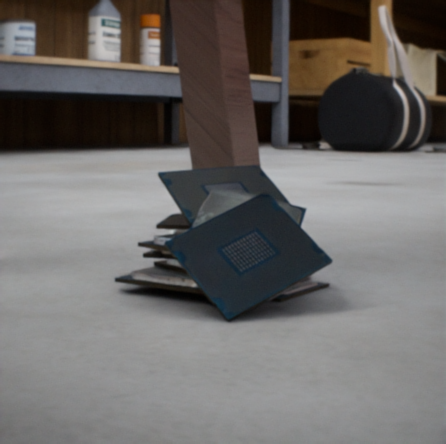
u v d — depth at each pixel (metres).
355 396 0.237
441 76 5.807
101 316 0.335
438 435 0.204
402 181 1.199
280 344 0.295
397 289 0.396
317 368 0.266
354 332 0.313
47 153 2.225
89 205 0.795
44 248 0.517
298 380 0.253
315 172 1.399
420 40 5.473
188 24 0.666
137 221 0.667
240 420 0.217
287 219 0.362
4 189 0.985
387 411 0.224
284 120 3.046
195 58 0.673
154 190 0.982
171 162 1.713
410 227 0.644
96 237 0.571
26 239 0.556
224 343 0.296
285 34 3.013
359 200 0.877
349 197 0.913
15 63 2.046
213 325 0.323
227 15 0.662
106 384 0.246
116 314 0.340
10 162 1.695
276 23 3.009
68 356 0.276
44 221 0.661
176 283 0.368
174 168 1.479
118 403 0.229
